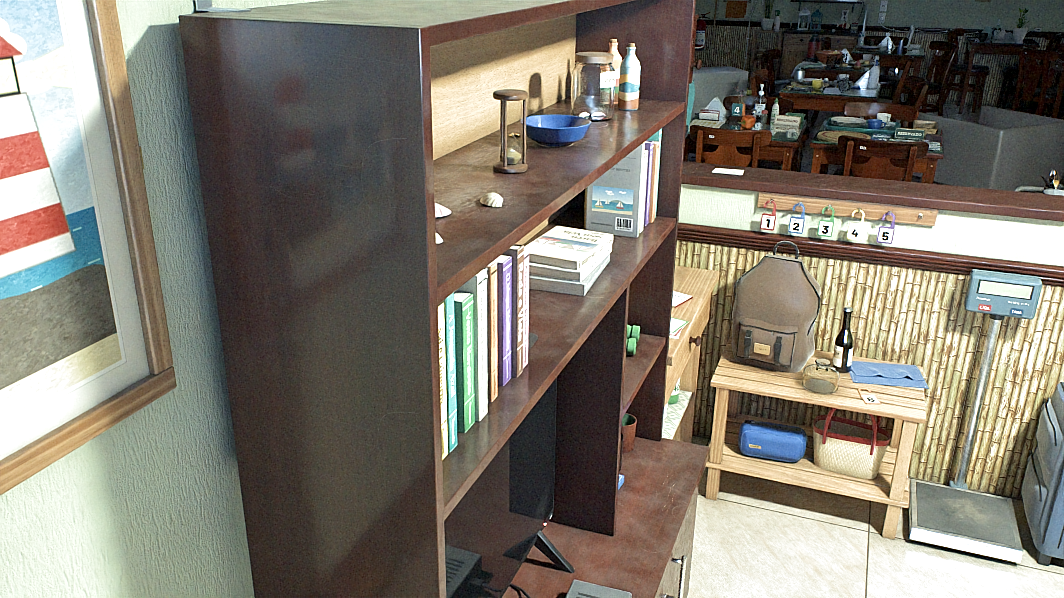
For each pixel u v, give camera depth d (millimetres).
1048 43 10089
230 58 920
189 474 1086
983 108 6444
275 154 941
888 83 9248
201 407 1089
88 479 938
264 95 921
